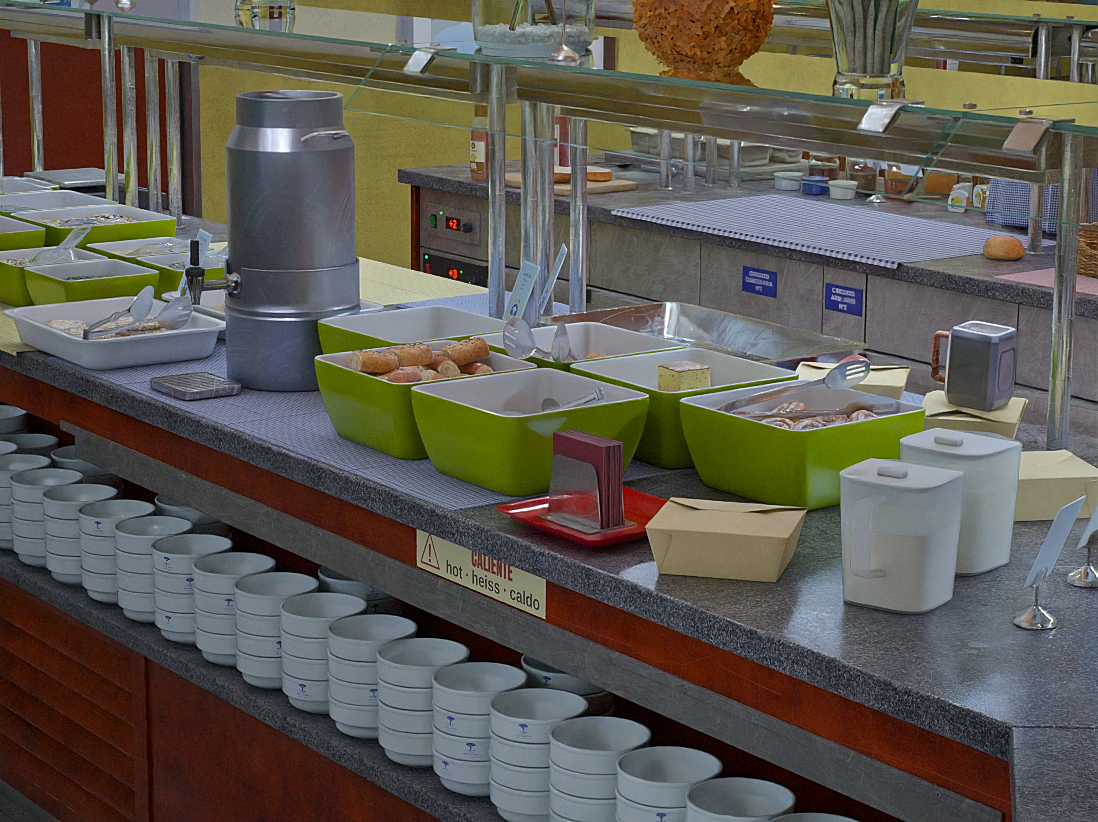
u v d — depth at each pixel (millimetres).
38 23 5909
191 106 8052
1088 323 5194
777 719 2837
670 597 2931
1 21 6078
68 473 4563
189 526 4212
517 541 3173
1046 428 3817
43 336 4298
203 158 8112
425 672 3471
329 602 3812
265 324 4008
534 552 3144
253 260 4001
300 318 4003
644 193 6702
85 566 4272
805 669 2746
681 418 3428
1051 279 5362
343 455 3606
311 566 4280
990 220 6146
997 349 3608
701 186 6855
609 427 3412
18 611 4588
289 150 3950
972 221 6226
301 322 4004
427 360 3672
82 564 4283
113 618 4209
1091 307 5127
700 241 6127
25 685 4585
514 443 3323
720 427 3363
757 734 2873
